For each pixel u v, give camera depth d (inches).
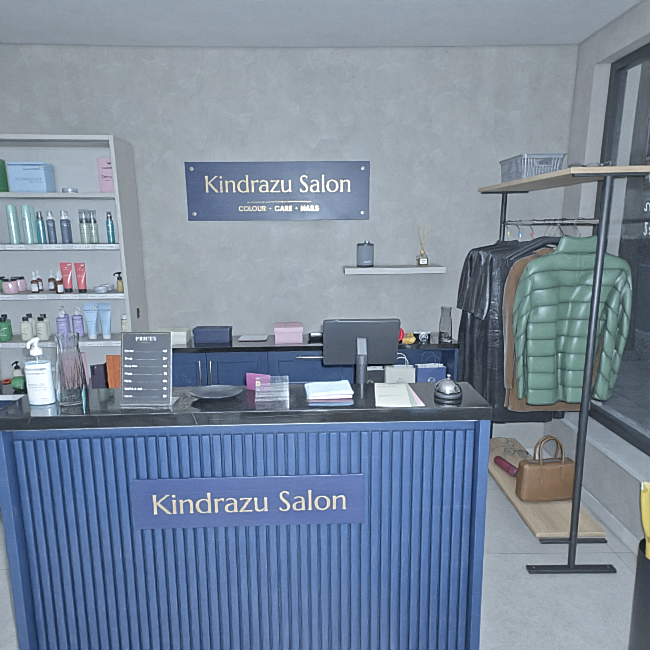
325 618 62.86
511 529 105.21
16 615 59.99
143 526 59.41
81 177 117.70
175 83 115.20
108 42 111.34
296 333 117.33
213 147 118.14
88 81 114.69
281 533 60.37
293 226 122.26
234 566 61.07
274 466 58.67
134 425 55.22
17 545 58.37
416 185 121.10
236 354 115.49
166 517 59.27
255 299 125.62
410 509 60.80
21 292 117.64
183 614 62.18
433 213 122.54
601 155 112.83
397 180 120.74
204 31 104.89
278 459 58.45
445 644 64.07
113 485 58.52
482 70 116.40
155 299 124.95
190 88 115.48
